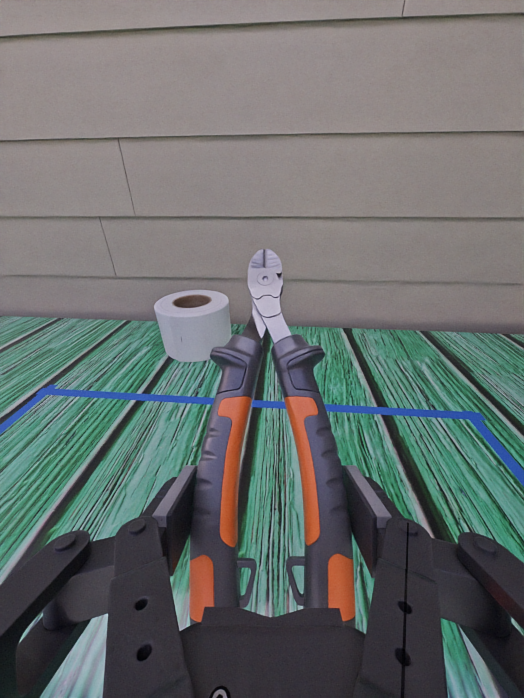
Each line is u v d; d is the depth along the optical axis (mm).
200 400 413
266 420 376
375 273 642
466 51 431
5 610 53
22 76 487
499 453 326
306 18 420
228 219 603
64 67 477
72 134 528
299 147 519
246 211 585
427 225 580
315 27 429
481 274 625
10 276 724
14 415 385
